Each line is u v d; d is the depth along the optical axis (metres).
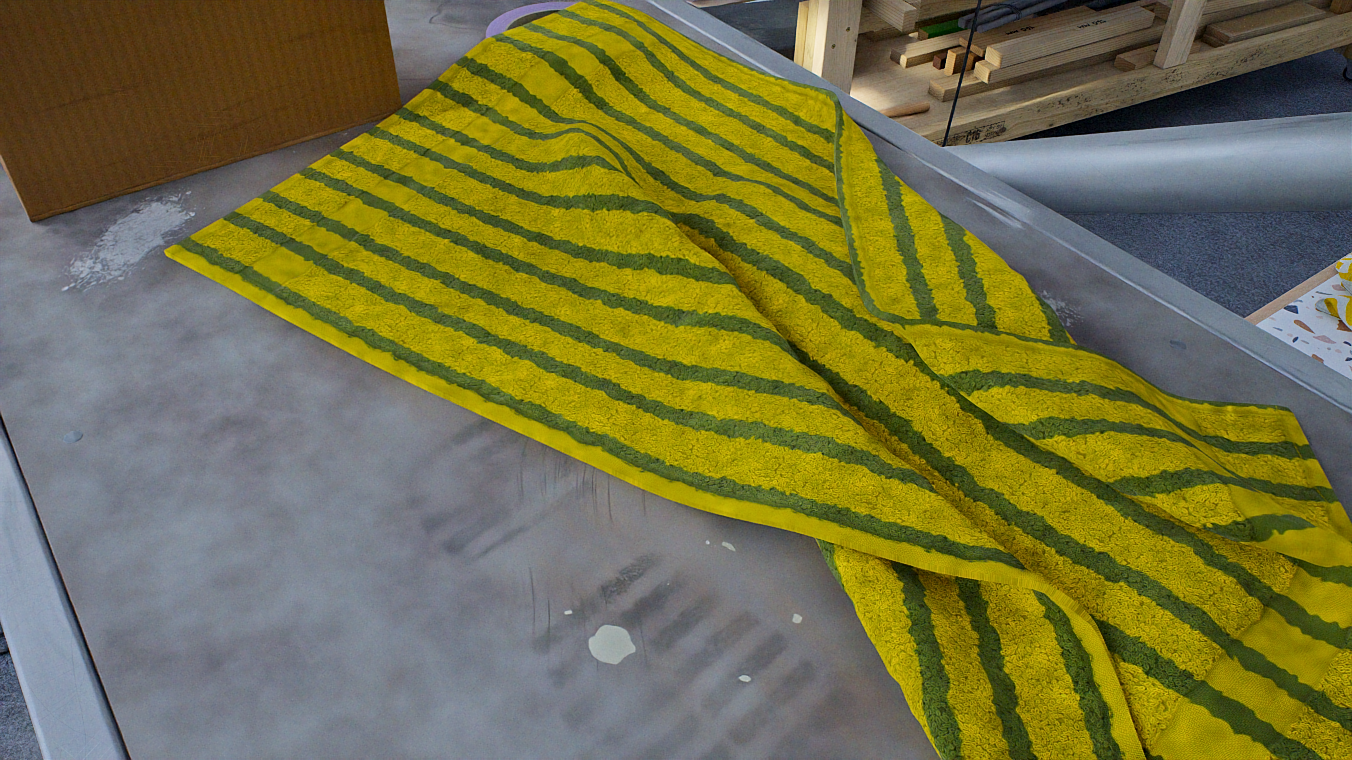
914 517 0.449
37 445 0.505
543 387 0.533
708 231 0.616
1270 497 0.480
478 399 0.526
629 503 0.483
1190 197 0.621
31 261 0.613
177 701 0.406
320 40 0.685
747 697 0.410
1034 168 0.705
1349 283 1.353
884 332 0.539
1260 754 0.372
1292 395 0.542
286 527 0.470
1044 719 0.396
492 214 0.647
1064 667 0.411
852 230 0.603
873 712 0.406
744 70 0.791
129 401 0.528
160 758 0.389
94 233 0.635
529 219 0.644
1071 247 0.637
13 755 1.665
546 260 0.613
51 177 0.634
